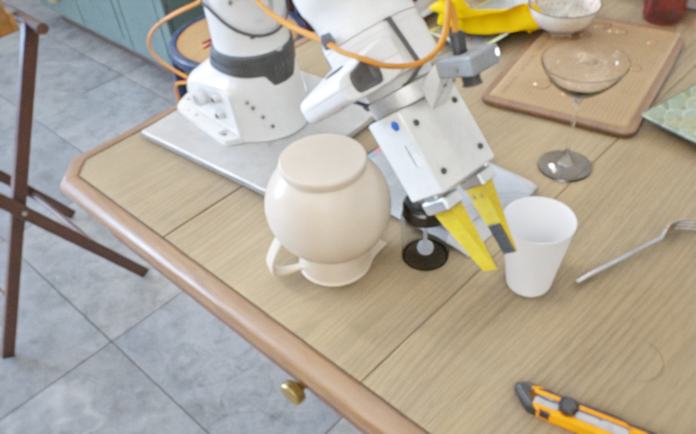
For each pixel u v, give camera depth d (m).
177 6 2.366
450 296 0.767
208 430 1.491
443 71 0.515
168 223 0.895
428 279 0.788
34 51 1.369
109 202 0.938
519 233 0.758
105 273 1.884
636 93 1.033
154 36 2.483
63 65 2.839
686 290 0.750
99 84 2.695
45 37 3.055
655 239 0.793
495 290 0.769
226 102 0.974
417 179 0.567
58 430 1.516
